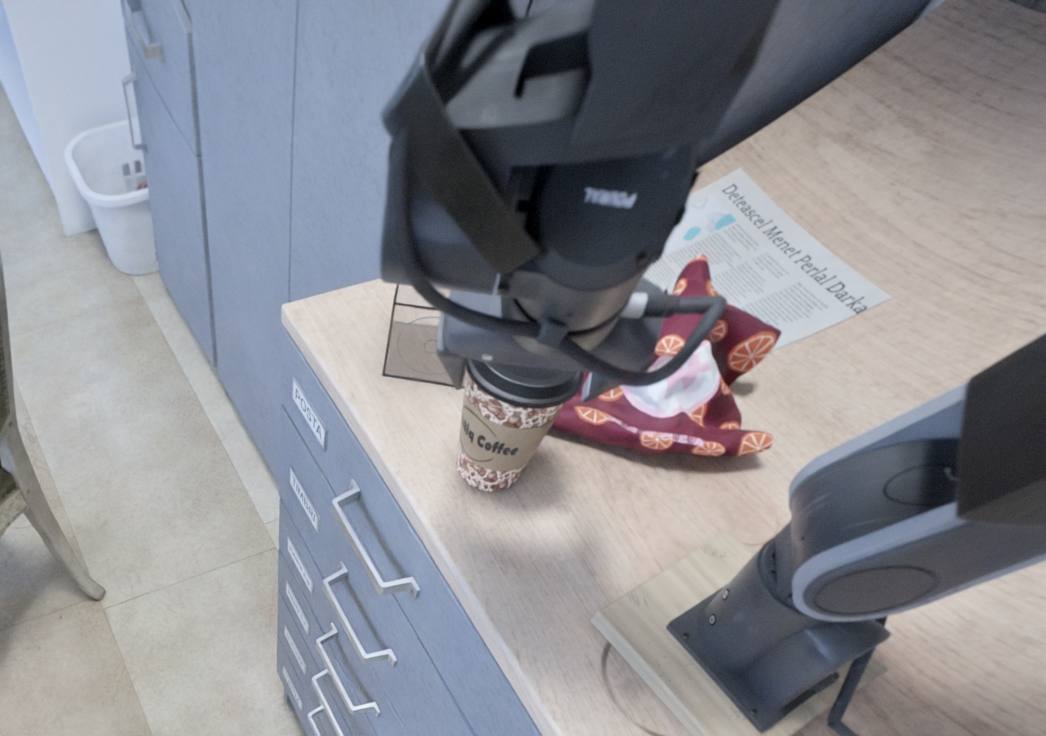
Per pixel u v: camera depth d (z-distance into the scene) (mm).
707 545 555
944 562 370
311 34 845
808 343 653
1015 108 714
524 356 399
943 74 741
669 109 248
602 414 592
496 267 302
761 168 738
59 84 1812
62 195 2001
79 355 1892
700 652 513
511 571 567
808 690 499
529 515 588
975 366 625
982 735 503
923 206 694
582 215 290
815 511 405
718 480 598
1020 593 544
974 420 367
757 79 741
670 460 608
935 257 672
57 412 1813
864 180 715
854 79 757
